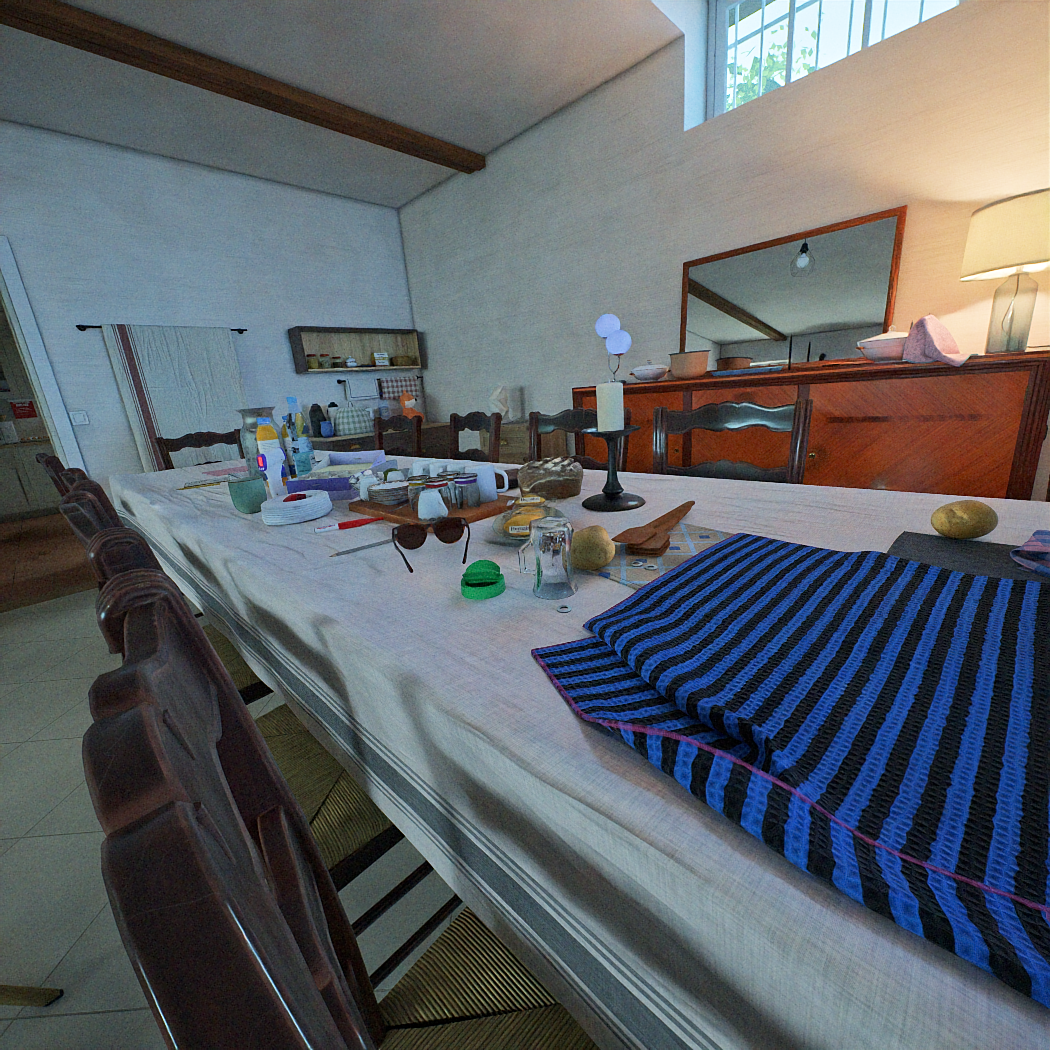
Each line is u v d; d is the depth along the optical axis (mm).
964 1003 197
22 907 1077
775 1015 246
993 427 1662
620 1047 380
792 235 2284
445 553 884
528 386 3744
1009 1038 186
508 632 573
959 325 1980
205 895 99
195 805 131
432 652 514
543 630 573
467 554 869
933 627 499
